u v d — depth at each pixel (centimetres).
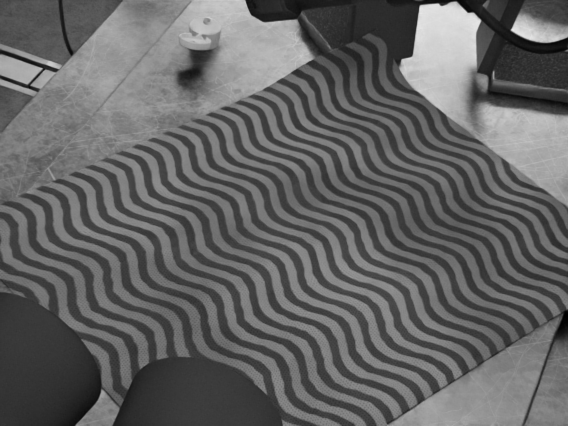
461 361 99.8
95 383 86.9
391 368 98.5
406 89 122.6
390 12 120.0
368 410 95.3
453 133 119.4
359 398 96.0
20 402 82.0
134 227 105.9
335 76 121.6
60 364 84.3
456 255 108.0
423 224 110.2
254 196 110.2
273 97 120.0
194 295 101.4
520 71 125.7
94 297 100.0
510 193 114.3
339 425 94.0
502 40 120.9
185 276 102.7
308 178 112.6
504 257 108.5
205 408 81.5
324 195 111.3
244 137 115.5
